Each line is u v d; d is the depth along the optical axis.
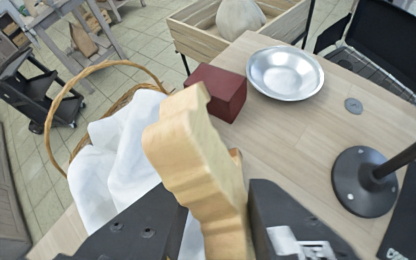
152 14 2.475
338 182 0.198
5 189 1.229
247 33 0.378
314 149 0.234
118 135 0.279
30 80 1.461
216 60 0.350
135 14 2.611
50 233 0.238
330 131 0.241
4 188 1.225
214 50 0.672
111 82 1.846
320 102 0.266
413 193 0.172
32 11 1.036
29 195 1.362
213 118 0.287
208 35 0.630
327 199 0.200
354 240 0.170
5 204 1.118
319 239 0.063
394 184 0.177
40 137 1.690
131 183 0.199
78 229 0.236
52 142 1.612
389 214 0.171
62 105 1.708
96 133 0.262
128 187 0.193
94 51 1.717
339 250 0.056
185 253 0.162
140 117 0.195
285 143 0.246
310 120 0.255
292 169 0.228
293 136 0.249
